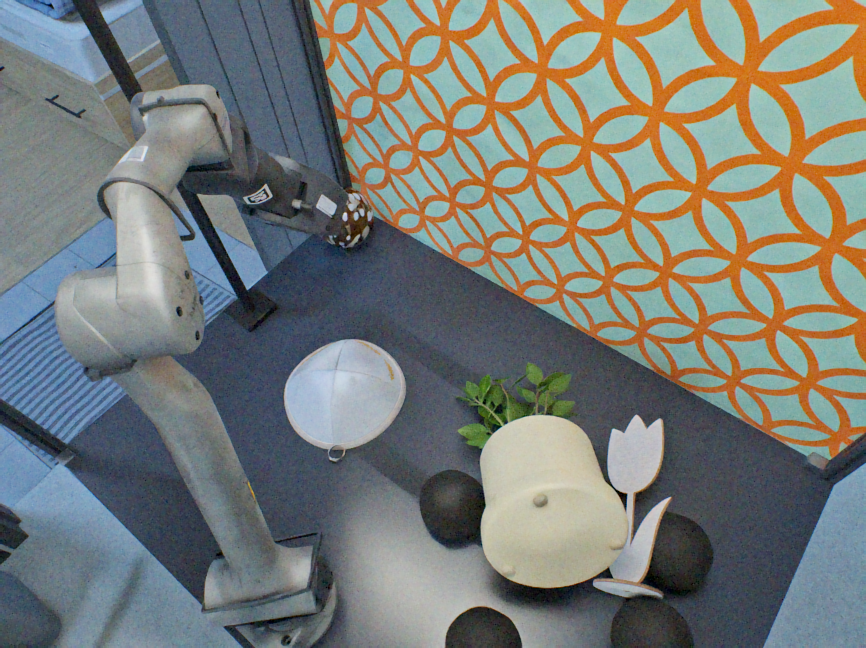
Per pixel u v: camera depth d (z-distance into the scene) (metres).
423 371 0.883
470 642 0.621
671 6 0.504
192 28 1.174
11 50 2.242
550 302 0.909
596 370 0.870
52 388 1.786
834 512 1.475
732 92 0.521
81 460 0.831
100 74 2.059
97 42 0.582
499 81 0.674
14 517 1.539
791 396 0.729
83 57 1.997
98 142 2.408
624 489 0.734
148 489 0.803
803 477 0.770
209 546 0.757
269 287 0.986
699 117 0.555
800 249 0.584
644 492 0.768
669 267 0.707
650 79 0.560
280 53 1.106
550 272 0.857
